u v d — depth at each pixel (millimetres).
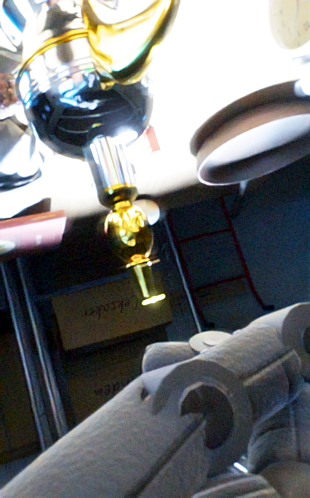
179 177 1046
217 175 1022
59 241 1086
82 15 345
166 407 95
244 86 755
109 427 93
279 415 116
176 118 789
